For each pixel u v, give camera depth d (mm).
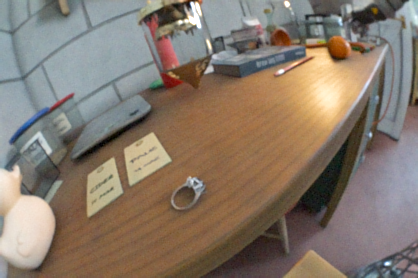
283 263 612
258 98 200
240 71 290
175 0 179
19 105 265
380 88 635
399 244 324
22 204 73
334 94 155
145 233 90
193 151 148
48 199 155
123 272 67
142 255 76
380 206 568
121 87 540
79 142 251
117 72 511
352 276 320
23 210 70
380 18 141
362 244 483
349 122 129
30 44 265
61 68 387
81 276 63
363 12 169
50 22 282
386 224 468
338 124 116
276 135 131
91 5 348
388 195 579
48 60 343
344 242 550
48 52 331
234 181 106
